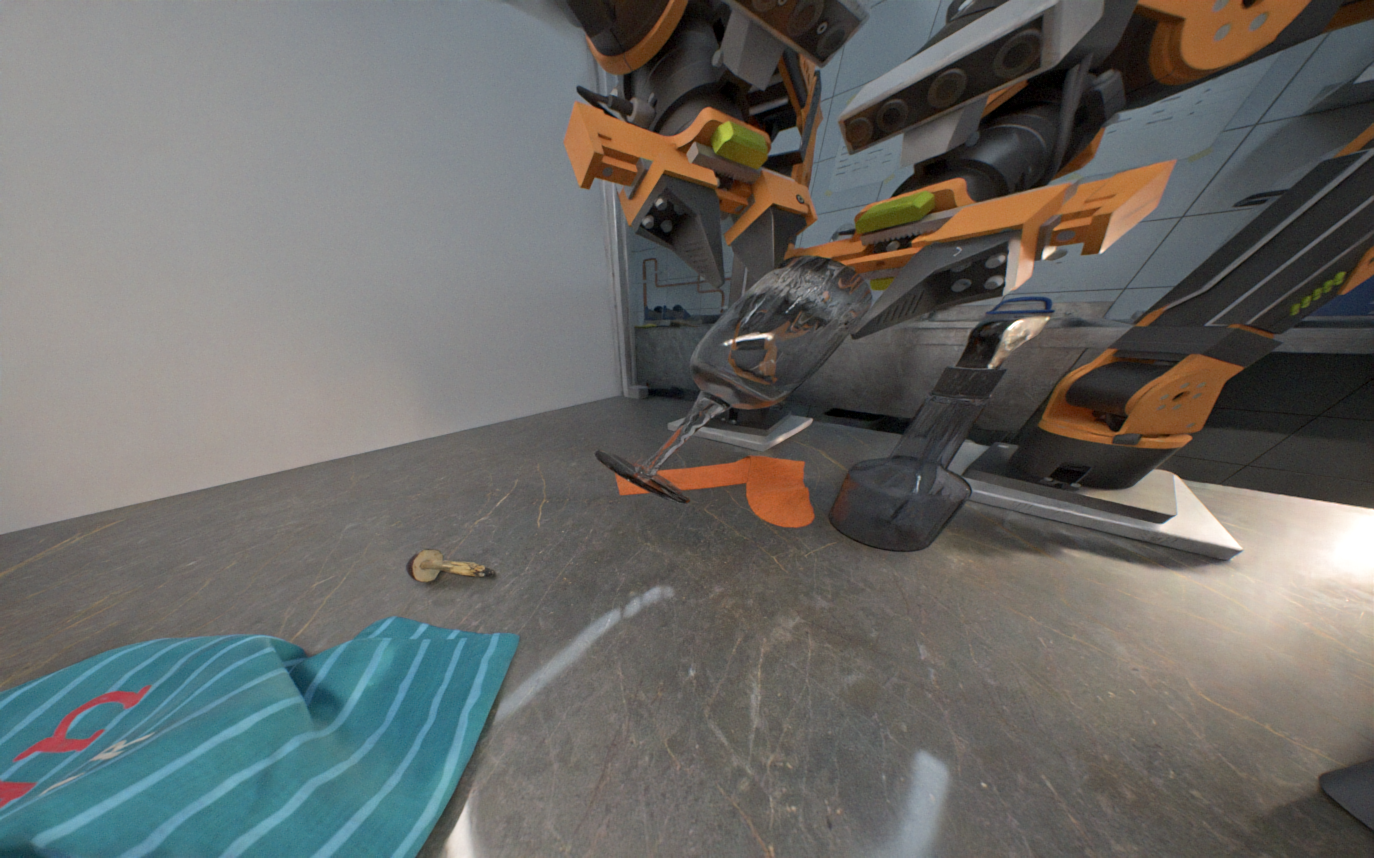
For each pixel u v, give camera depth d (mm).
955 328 777
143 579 290
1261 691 180
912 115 169
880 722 172
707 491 404
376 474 480
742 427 548
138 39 302
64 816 104
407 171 454
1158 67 162
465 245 535
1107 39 149
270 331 433
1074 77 157
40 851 105
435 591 266
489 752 166
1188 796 143
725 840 135
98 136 308
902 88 161
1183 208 848
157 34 306
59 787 112
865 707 179
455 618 241
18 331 322
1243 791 144
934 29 954
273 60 351
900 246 199
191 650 191
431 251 509
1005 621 225
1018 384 758
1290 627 215
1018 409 779
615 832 138
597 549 309
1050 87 169
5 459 347
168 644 198
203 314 391
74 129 300
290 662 205
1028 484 347
